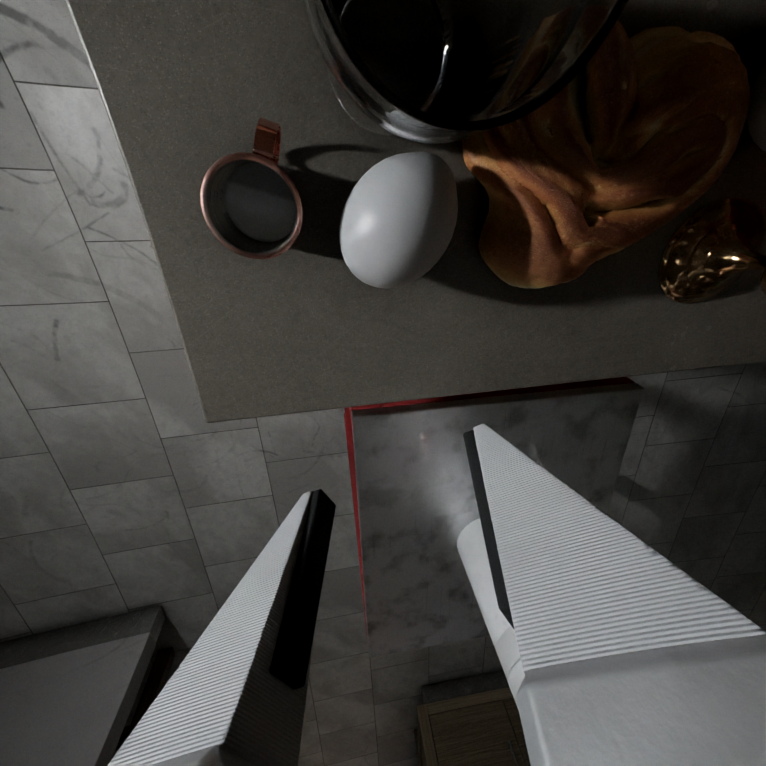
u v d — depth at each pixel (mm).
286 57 223
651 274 317
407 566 596
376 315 295
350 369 311
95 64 215
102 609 1604
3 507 1344
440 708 2099
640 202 245
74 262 1066
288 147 241
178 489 1422
